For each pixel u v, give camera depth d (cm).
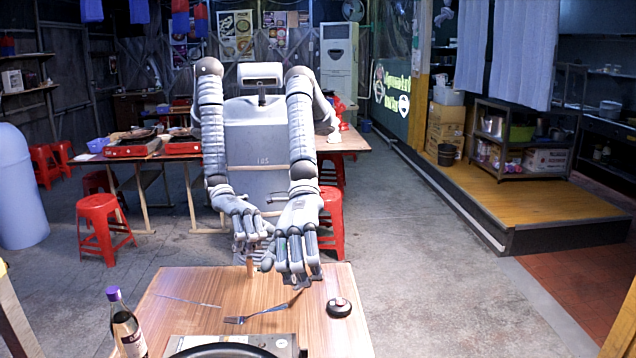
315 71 797.9
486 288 208.1
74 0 474.4
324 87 630.4
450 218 303.4
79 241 233.4
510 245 236.9
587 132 419.9
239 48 639.9
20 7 356.7
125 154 238.0
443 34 638.4
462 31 309.0
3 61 319.7
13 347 77.2
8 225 242.0
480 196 284.2
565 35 476.4
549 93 197.1
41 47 401.4
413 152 428.9
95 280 218.9
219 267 112.3
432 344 167.9
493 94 266.3
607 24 322.0
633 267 211.7
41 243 262.3
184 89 688.1
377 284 218.1
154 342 80.3
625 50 372.7
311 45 635.4
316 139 270.4
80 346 162.5
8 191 236.3
